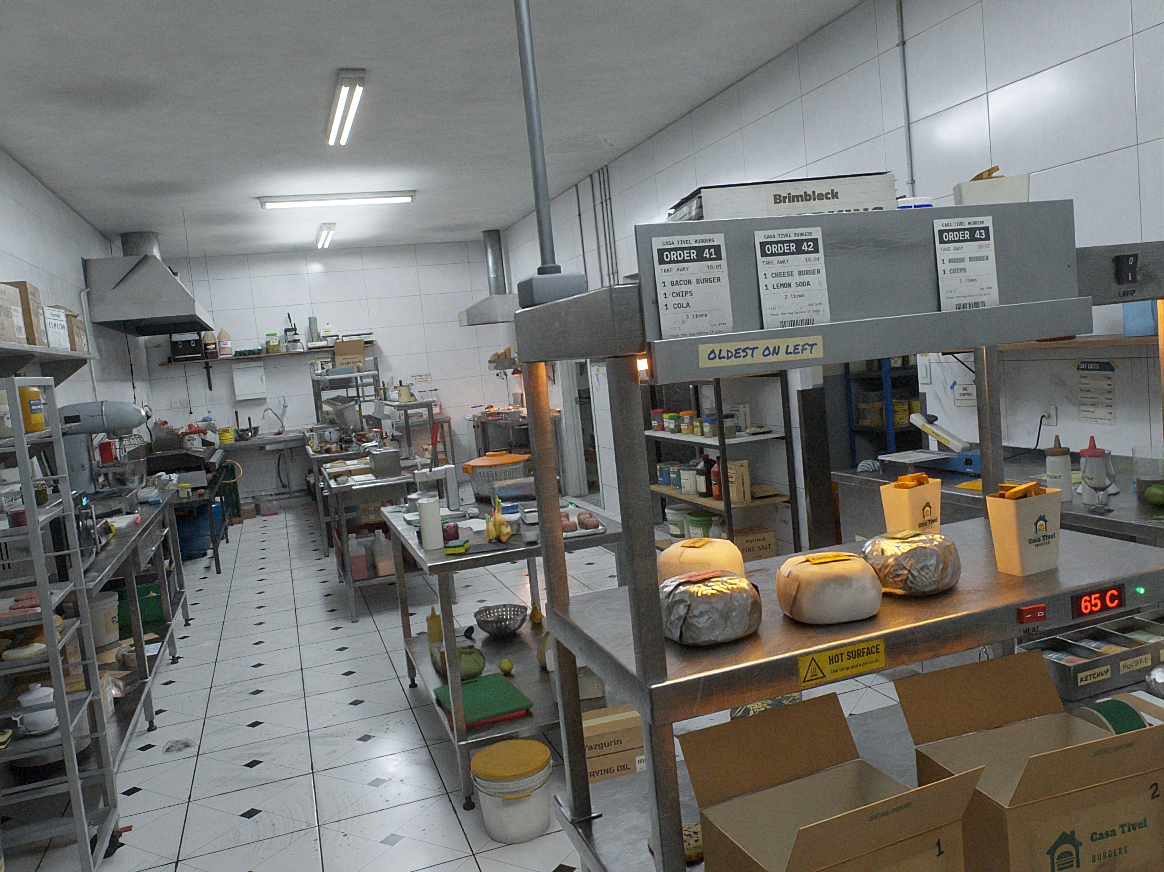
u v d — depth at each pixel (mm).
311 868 2887
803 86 4791
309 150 5998
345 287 10992
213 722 4219
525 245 10053
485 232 10652
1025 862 959
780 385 5380
